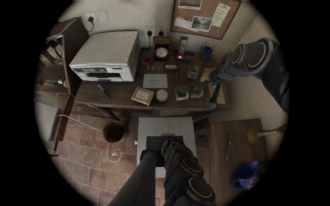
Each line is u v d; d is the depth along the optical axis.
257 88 0.518
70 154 0.909
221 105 0.568
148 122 0.619
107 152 1.001
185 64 0.714
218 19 0.519
